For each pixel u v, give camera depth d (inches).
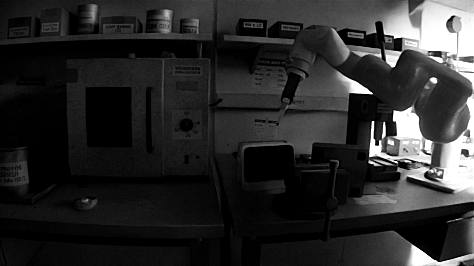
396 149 50.32
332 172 21.70
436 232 30.21
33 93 44.19
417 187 32.81
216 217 24.84
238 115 49.71
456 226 28.78
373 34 43.52
